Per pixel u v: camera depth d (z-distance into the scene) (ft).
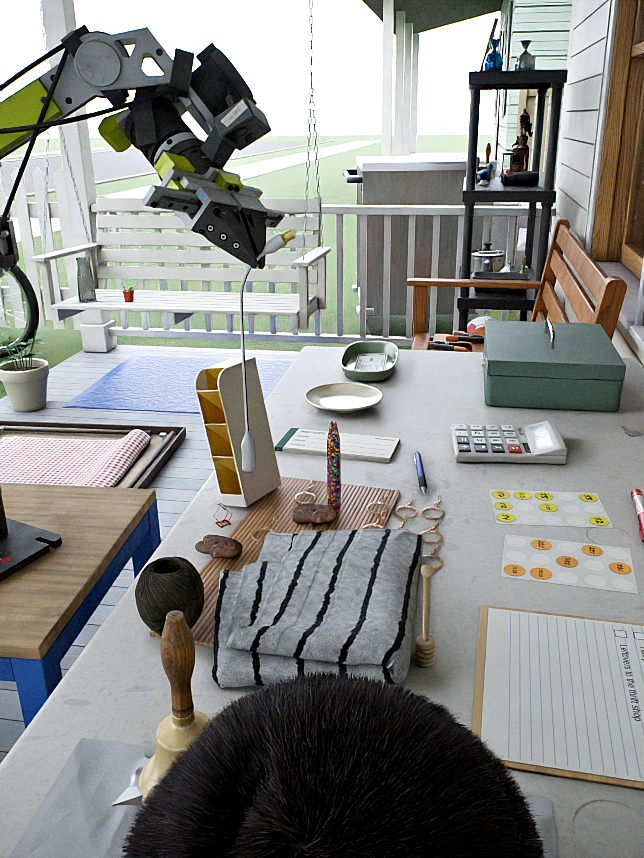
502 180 10.874
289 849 1.291
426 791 1.366
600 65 8.761
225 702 2.342
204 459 9.944
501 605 2.791
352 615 2.545
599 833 1.898
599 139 8.319
